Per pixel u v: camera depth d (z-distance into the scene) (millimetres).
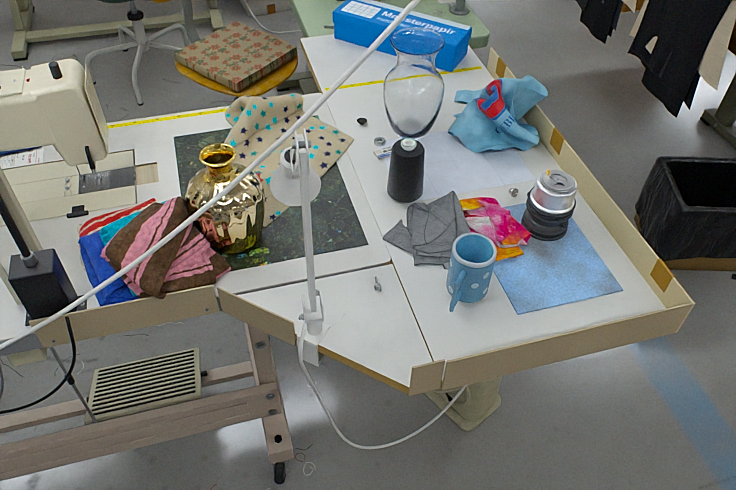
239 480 1797
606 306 1151
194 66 2296
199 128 1486
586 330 1042
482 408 1870
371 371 1057
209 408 1634
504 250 1222
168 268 1106
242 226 1148
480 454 1863
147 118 1508
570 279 1187
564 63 3331
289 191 1115
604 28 2666
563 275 1194
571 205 1214
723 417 1958
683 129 2959
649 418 1952
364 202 1326
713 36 2123
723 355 2113
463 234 1113
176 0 3722
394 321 1120
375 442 1882
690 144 2883
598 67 3310
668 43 2311
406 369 1054
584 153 2824
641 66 3325
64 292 1063
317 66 1676
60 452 1590
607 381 2037
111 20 3549
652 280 1175
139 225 1113
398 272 1197
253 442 1875
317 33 1951
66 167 1383
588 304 1154
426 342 1091
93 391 1775
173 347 2094
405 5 2084
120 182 1354
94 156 1256
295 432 1899
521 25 3596
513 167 1410
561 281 1184
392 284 1177
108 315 1096
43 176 1362
